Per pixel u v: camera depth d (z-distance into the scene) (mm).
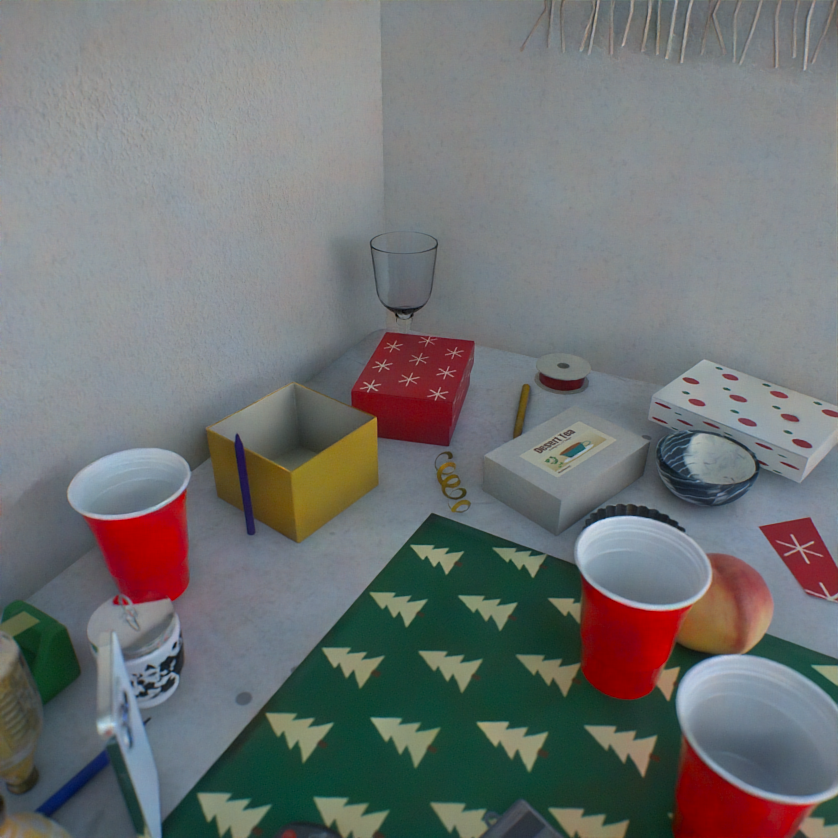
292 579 677
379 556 704
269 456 821
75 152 615
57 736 540
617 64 876
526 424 902
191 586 669
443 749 533
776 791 473
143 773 453
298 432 847
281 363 962
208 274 797
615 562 587
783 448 771
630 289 997
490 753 531
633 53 863
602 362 1065
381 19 976
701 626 574
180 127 712
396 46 984
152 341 746
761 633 574
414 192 1072
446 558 702
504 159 991
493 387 978
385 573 684
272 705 563
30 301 611
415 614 642
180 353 787
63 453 679
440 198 1059
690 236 931
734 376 899
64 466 684
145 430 767
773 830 411
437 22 946
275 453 828
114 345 703
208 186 765
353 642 616
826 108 805
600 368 1071
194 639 617
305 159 903
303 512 707
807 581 677
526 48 913
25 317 610
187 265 765
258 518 744
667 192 918
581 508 742
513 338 1112
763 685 462
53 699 567
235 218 814
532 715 558
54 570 702
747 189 877
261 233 861
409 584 672
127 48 637
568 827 486
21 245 592
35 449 650
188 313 783
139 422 757
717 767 397
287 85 839
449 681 583
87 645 611
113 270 681
